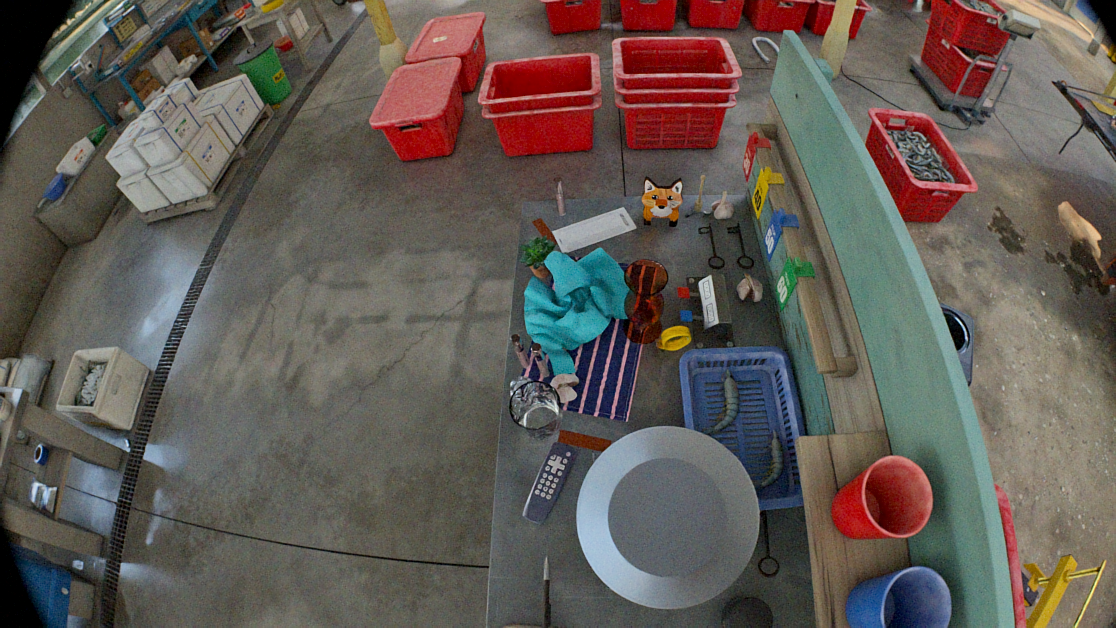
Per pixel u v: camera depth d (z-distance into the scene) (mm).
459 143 2619
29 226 2321
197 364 2016
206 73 3997
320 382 1907
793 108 772
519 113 2201
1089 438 1438
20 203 2183
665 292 1014
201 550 1552
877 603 362
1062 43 3503
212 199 2585
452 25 2802
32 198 2311
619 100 2189
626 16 3068
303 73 3442
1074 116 2645
